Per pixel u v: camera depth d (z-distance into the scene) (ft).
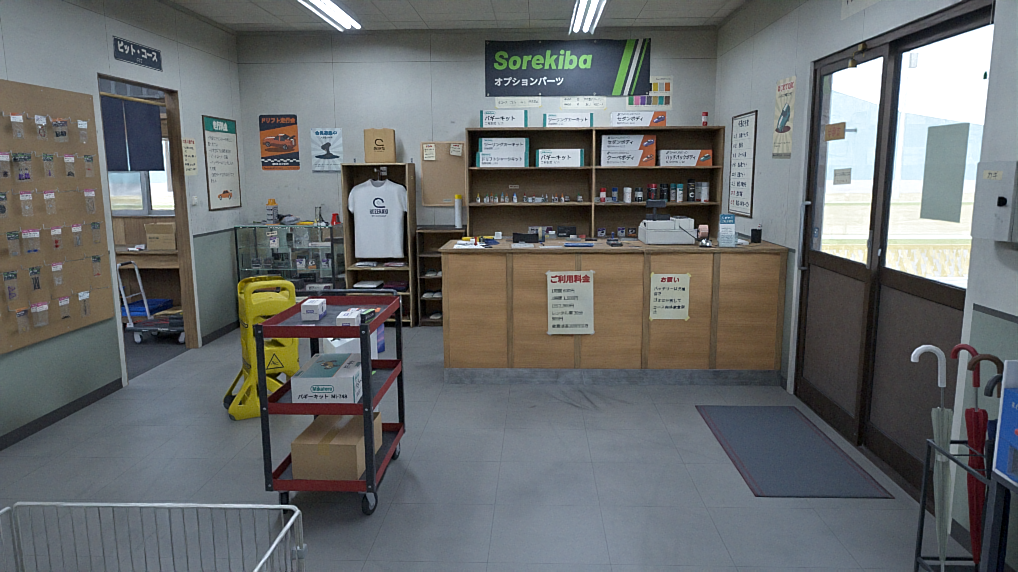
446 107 21.071
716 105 20.608
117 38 15.045
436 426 12.831
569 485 10.387
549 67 20.714
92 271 14.115
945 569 7.998
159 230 20.334
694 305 14.976
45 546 8.759
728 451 11.574
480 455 11.505
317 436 9.728
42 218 12.689
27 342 12.319
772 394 14.567
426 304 22.058
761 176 16.454
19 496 10.124
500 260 14.970
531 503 9.829
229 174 20.467
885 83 10.783
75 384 13.707
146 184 22.056
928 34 9.865
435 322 21.198
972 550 7.831
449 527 9.176
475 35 20.699
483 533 9.019
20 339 12.152
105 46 14.649
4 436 11.873
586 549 8.624
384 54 20.884
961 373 8.681
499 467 11.034
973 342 8.442
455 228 21.147
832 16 12.494
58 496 10.118
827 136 12.564
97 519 9.437
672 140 20.956
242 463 11.237
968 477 7.765
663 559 8.393
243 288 13.685
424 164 21.329
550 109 20.969
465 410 13.685
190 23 18.231
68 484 10.508
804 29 13.807
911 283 10.308
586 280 14.934
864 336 11.469
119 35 15.139
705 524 9.219
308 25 20.069
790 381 14.555
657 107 20.836
